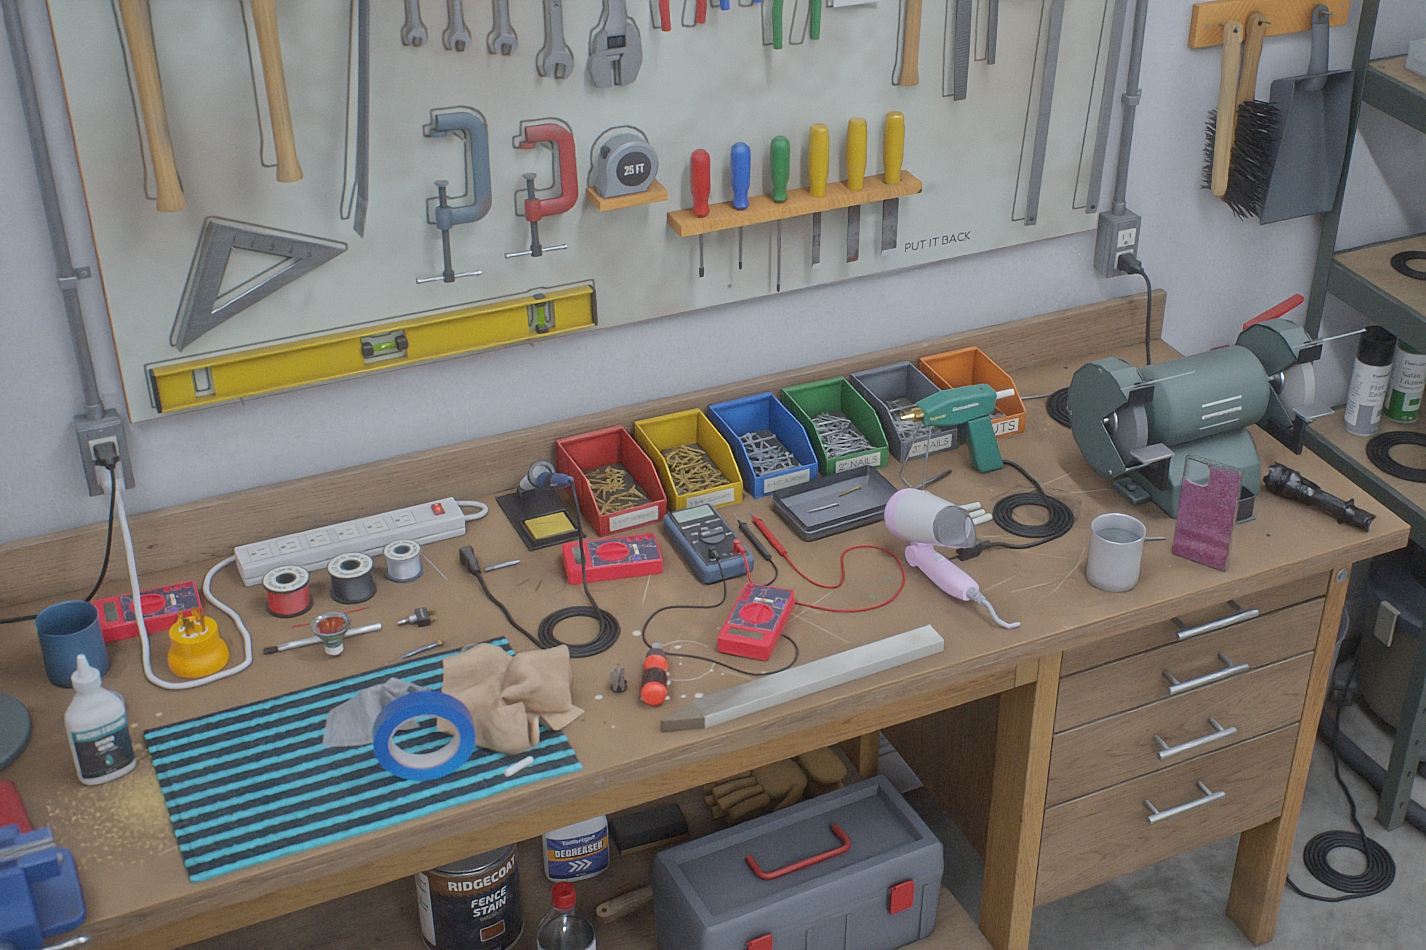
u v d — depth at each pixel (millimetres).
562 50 2542
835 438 2980
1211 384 2802
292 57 2398
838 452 2938
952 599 2659
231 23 2343
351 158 2500
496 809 2292
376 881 2328
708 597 2644
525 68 2550
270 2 2302
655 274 2805
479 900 2919
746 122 2749
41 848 2019
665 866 2899
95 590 2534
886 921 2983
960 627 2606
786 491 2832
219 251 2464
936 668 2529
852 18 2744
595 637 2549
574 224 2702
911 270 3045
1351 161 3380
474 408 2798
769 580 2683
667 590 2655
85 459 2507
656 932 3001
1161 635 2793
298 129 2448
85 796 2268
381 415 2732
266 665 2487
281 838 2213
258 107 2410
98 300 2457
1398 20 3264
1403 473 3419
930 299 3093
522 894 3113
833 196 2826
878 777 3085
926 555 2695
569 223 2697
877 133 2863
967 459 2971
